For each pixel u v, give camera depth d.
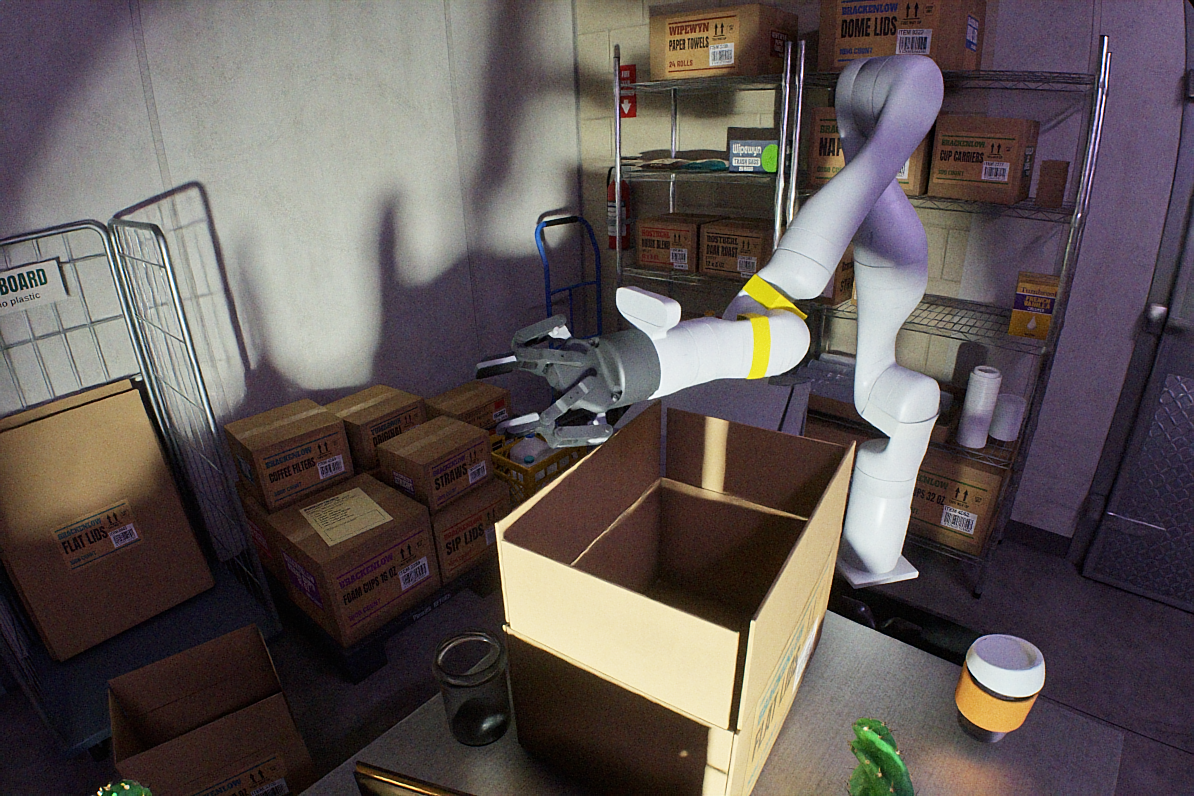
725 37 2.145
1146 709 1.655
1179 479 1.897
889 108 0.637
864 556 0.978
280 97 2.095
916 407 0.852
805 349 0.684
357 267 2.505
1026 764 0.667
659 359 0.611
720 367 0.655
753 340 0.658
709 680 0.514
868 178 0.657
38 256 1.679
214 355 2.169
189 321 2.074
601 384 0.607
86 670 1.768
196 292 2.065
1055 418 2.214
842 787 0.668
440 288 2.837
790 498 0.812
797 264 0.675
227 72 1.940
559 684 0.636
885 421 0.879
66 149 1.657
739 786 0.590
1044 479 2.308
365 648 1.926
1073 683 1.790
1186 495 1.893
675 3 2.632
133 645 1.876
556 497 0.682
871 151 0.649
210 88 1.916
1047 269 2.073
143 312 1.796
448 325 2.924
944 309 2.362
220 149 1.997
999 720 0.666
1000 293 2.207
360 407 2.378
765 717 0.616
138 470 1.918
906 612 1.188
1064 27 1.773
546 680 0.647
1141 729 1.595
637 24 2.788
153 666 1.508
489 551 2.292
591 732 0.638
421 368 2.872
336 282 2.453
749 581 0.899
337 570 1.809
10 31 1.428
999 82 1.967
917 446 0.890
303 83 2.140
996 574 2.291
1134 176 1.796
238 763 1.417
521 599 0.616
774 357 0.672
